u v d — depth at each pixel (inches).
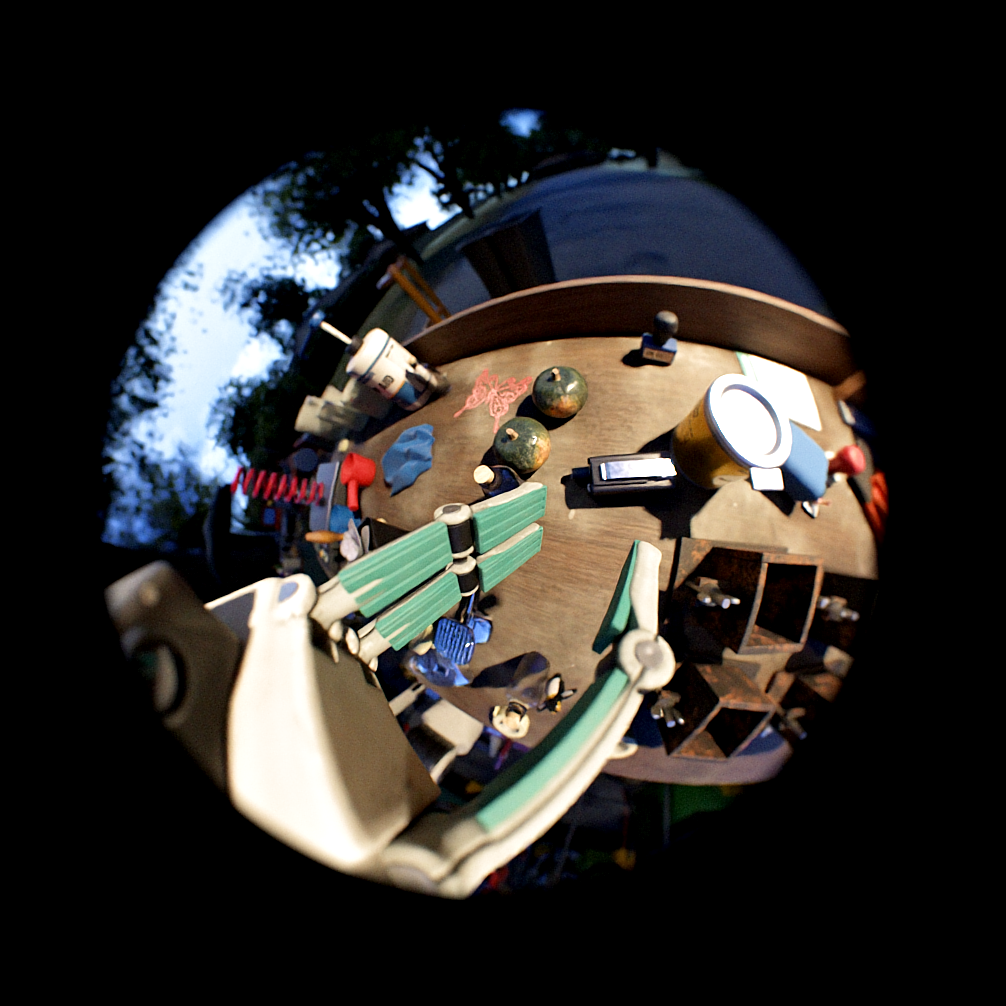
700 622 4.07
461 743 8.55
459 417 11.88
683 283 2.75
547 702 5.35
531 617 8.08
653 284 3.61
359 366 8.53
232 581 83.03
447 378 13.27
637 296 4.59
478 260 28.52
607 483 6.14
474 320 9.04
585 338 8.32
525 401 9.73
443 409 12.79
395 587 1.98
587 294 5.64
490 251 25.37
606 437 7.54
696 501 5.32
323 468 20.06
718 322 3.20
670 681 4.14
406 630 2.20
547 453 7.73
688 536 5.37
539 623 7.86
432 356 13.04
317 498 19.90
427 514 12.01
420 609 2.35
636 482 5.63
